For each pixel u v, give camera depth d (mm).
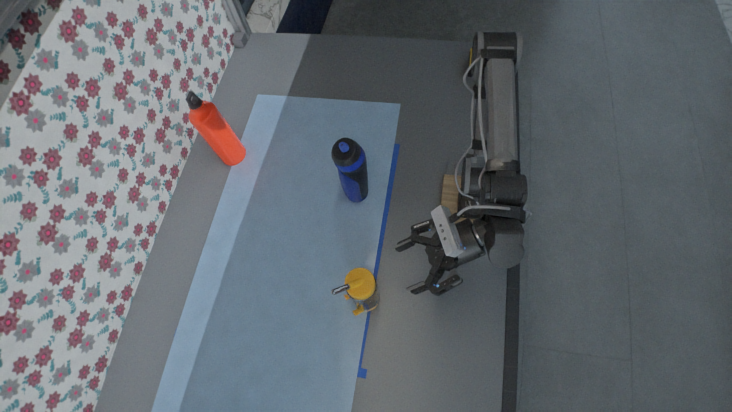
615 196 1824
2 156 602
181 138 1103
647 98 2056
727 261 1637
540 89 2136
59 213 730
